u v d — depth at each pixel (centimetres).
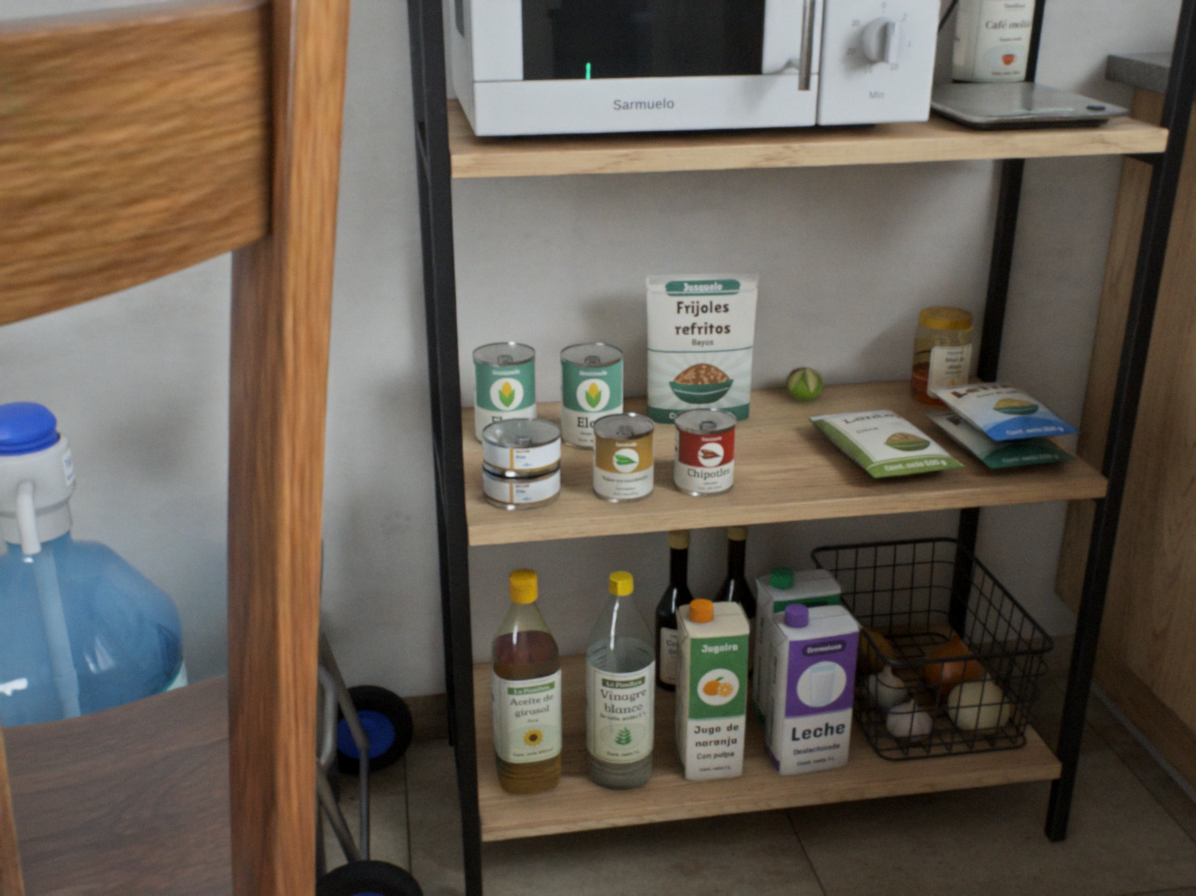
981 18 148.7
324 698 167.9
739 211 162.8
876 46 121.8
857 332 171.9
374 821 169.3
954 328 162.3
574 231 160.3
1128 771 179.1
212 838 98.2
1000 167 166.4
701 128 124.3
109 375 157.6
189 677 175.1
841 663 153.8
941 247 169.2
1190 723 162.0
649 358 158.7
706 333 156.8
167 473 163.6
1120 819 170.0
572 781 157.6
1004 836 166.8
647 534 178.4
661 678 174.6
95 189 47.6
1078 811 171.4
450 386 128.8
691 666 151.2
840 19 122.5
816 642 151.8
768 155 125.1
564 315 164.2
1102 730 187.6
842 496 142.0
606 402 151.6
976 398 151.5
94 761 108.4
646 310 165.8
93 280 49.2
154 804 102.7
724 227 163.3
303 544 62.0
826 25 122.6
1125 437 144.2
